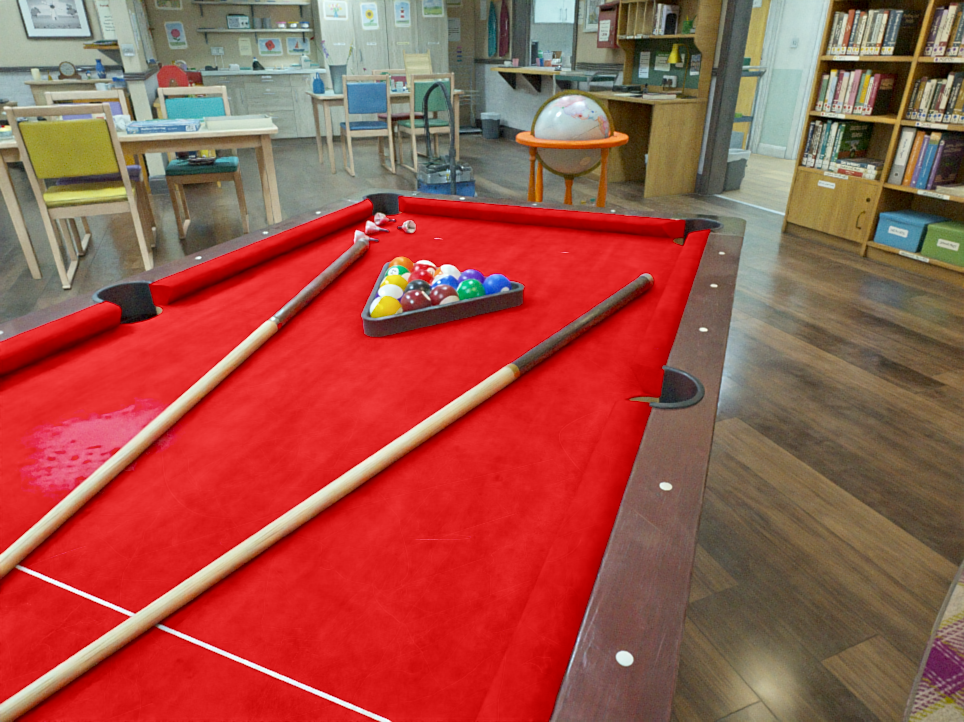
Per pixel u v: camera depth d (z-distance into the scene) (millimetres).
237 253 1233
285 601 507
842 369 2486
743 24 4785
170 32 7695
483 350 920
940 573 1530
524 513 600
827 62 3820
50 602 508
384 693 434
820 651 1338
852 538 1641
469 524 587
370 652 464
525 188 5660
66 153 3138
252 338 916
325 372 862
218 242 4183
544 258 1312
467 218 1613
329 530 581
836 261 3705
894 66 3682
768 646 1350
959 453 1974
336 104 6117
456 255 1336
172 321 1028
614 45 5903
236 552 535
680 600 457
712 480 1863
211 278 1160
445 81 6110
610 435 649
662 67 5501
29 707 421
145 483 646
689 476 587
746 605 1449
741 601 1459
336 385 829
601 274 1218
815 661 1316
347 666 453
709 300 987
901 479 1859
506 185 5788
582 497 561
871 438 2053
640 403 706
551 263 1282
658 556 496
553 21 9098
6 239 4295
